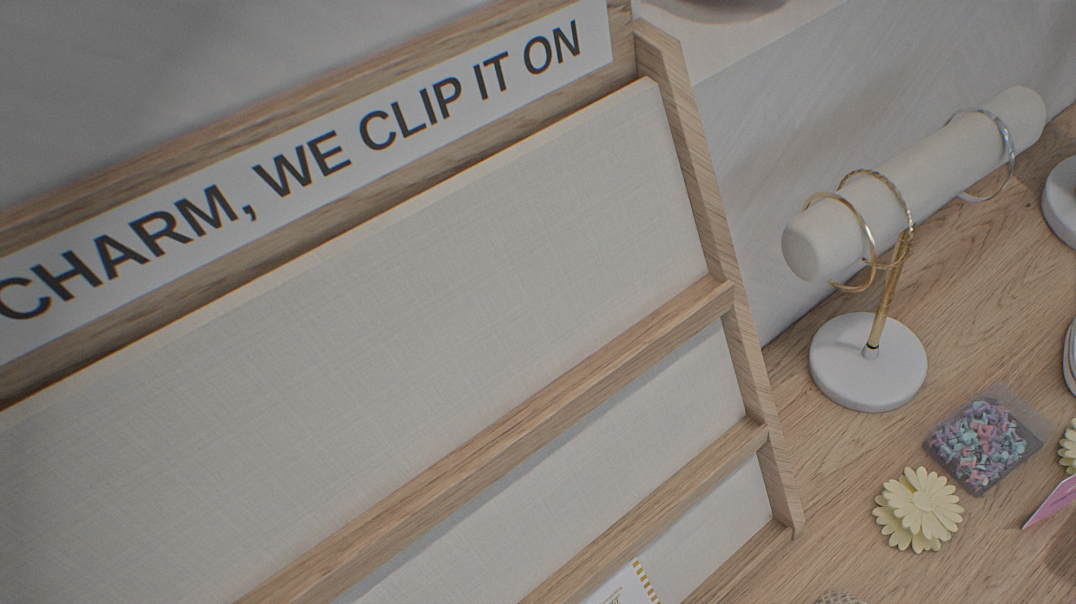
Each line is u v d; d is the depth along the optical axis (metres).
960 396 0.668
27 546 0.254
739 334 0.442
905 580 0.576
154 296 0.258
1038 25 0.688
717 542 0.542
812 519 0.596
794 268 0.470
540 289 0.350
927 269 0.744
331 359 0.297
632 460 0.443
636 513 0.460
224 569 0.303
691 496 0.465
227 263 0.269
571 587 0.426
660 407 0.441
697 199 0.385
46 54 0.208
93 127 0.226
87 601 0.273
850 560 0.581
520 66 0.305
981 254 0.760
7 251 0.220
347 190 0.284
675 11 0.437
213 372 0.271
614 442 0.426
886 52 0.525
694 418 0.466
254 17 0.238
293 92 0.254
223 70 0.241
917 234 0.768
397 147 0.288
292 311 0.280
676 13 0.436
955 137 0.491
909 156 0.479
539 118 0.329
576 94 0.335
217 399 0.275
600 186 0.350
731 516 0.541
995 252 0.763
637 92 0.344
